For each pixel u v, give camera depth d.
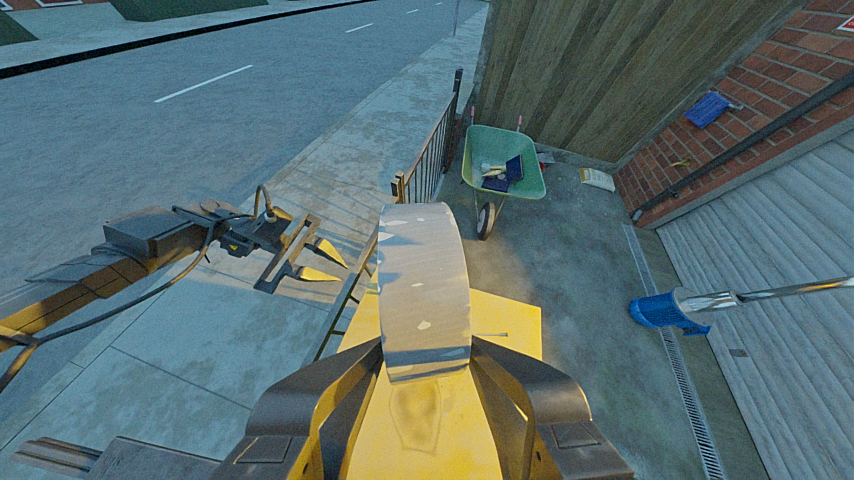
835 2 0.949
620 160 2.174
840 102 0.877
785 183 1.120
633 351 1.232
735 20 1.194
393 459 0.281
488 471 0.282
